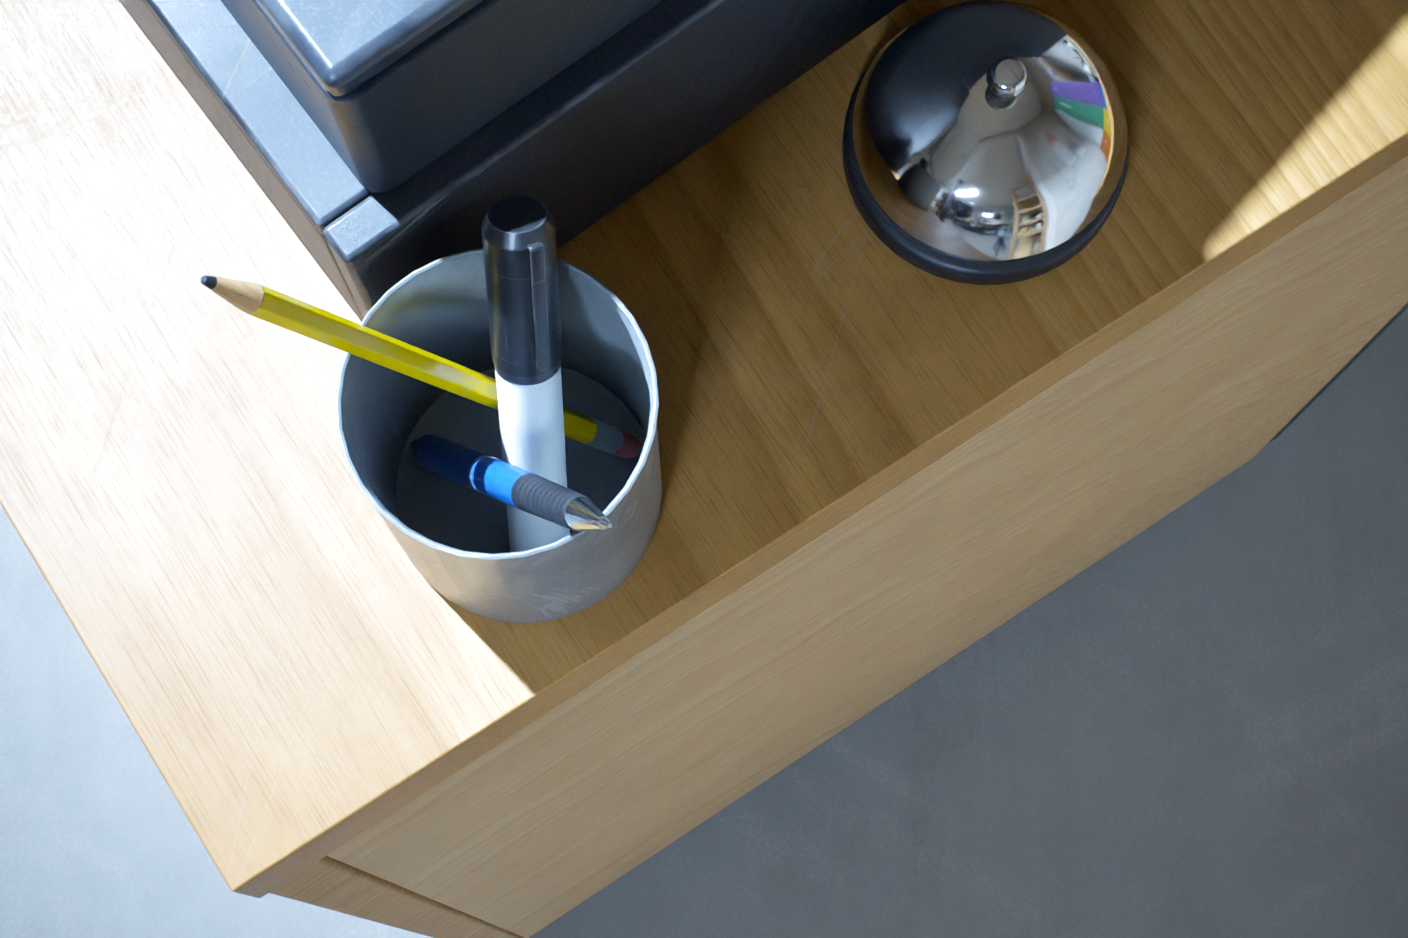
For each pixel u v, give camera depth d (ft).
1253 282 2.526
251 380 2.179
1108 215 2.187
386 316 1.877
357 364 1.867
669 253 2.211
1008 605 4.530
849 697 4.205
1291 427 5.296
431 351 2.040
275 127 1.890
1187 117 2.248
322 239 1.913
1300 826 5.079
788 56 2.154
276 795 2.086
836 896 5.037
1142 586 5.205
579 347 2.082
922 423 2.173
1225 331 2.759
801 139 2.240
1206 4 2.276
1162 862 5.059
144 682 2.110
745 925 5.021
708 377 2.182
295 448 2.163
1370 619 5.190
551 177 2.007
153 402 2.173
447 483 2.149
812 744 4.687
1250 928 5.026
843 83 2.254
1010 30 2.108
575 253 2.211
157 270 2.204
